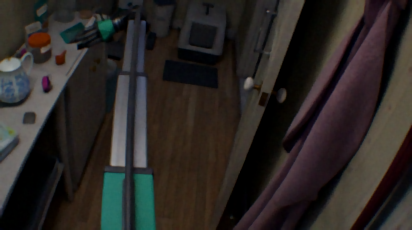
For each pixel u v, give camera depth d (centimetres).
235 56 331.6
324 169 90.0
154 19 318.9
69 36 157.2
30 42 129.9
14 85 106.1
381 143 74.7
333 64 84.3
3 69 102.4
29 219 127.7
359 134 83.1
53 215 167.2
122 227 52.6
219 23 286.4
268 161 166.8
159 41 325.2
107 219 53.3
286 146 118.4
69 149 161.2
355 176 84.1
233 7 333.9
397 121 69.5
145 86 83.0
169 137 232.2
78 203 177.4
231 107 271.1
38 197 137.2
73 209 173.7
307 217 108.6
